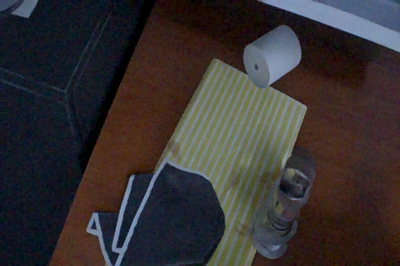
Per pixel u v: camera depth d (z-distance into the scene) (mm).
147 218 651
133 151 725
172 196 667
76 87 671
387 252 681
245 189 710
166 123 757
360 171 749
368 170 751
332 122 793
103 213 657
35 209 980
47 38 677
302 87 824
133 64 811
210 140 747
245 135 759
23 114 710
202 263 637
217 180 713
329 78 842
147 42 839
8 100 695
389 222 707
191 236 635
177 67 817
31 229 1084
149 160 721
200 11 892
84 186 687
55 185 857
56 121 693
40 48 666
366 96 830
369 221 705
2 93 686
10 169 875
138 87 787
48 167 813
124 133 740
